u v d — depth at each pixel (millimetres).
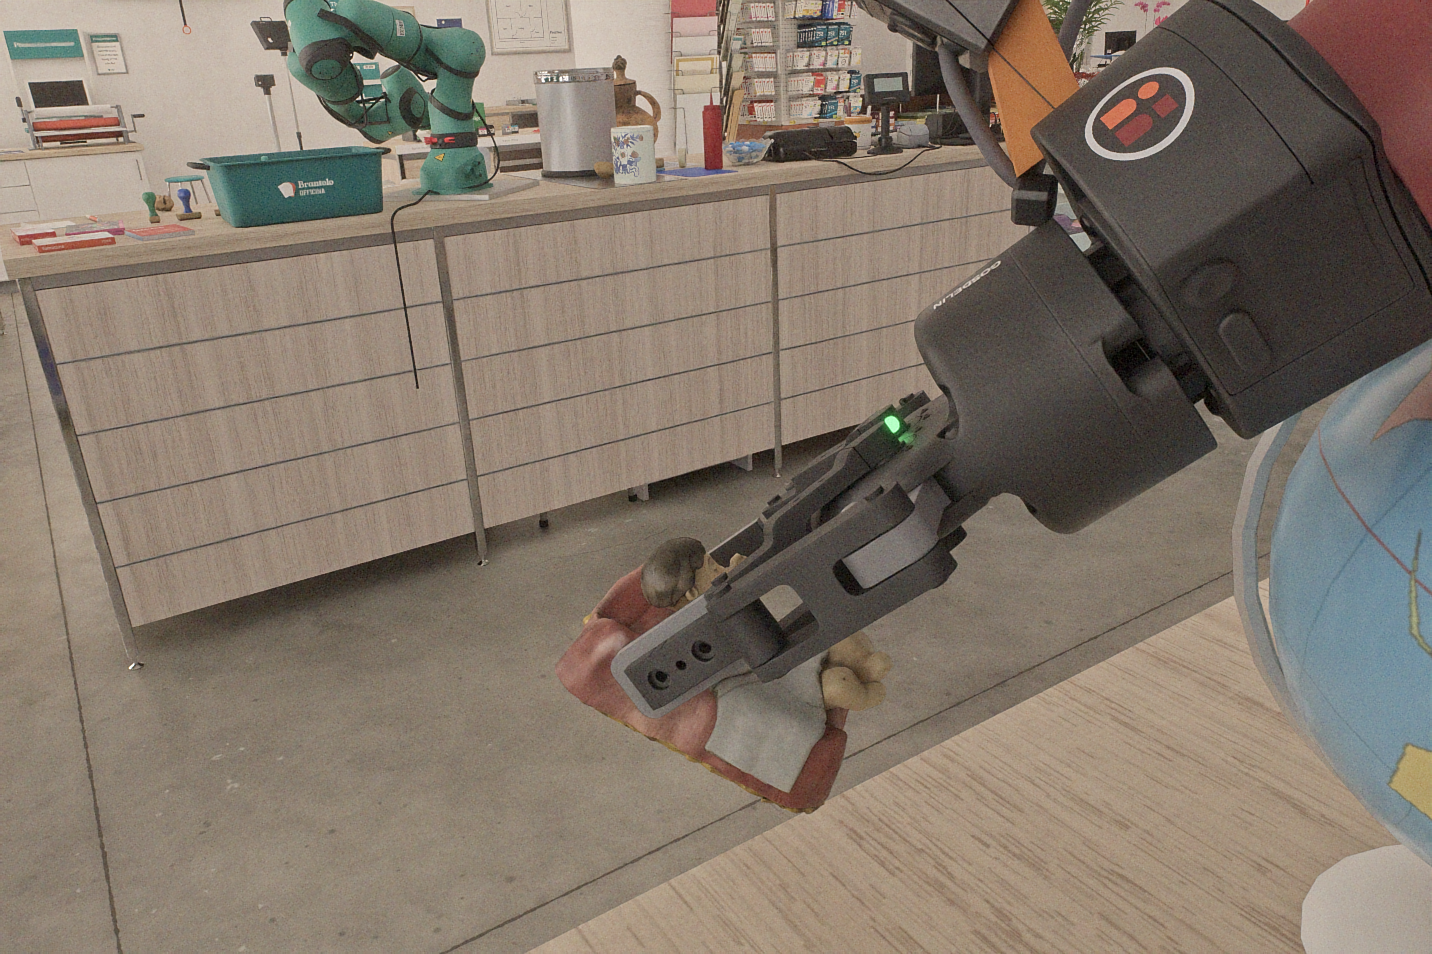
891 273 3358
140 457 2297
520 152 5524
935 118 3632
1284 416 258
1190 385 262
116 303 2186
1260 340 235
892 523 238
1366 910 370
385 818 1899
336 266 2408
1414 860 392
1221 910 391
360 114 2773
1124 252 246
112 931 1674
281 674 2373
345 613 2629
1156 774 464
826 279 3217
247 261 2301
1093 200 225
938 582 239
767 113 6639
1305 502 306
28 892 1764
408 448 2632
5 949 1649
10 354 5379
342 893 1729
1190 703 512
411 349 2524
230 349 2334
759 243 3040
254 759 2081
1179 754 477
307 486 2519
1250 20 215
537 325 2729
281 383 2416
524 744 2087
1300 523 305
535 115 11287
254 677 2367
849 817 447
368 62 10258
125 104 9260
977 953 377
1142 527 2883
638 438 3005
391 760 2058
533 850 1804
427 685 2303
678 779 1964
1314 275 228
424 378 2602
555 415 2835
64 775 2060
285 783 2006
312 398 2465
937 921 392
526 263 2662
